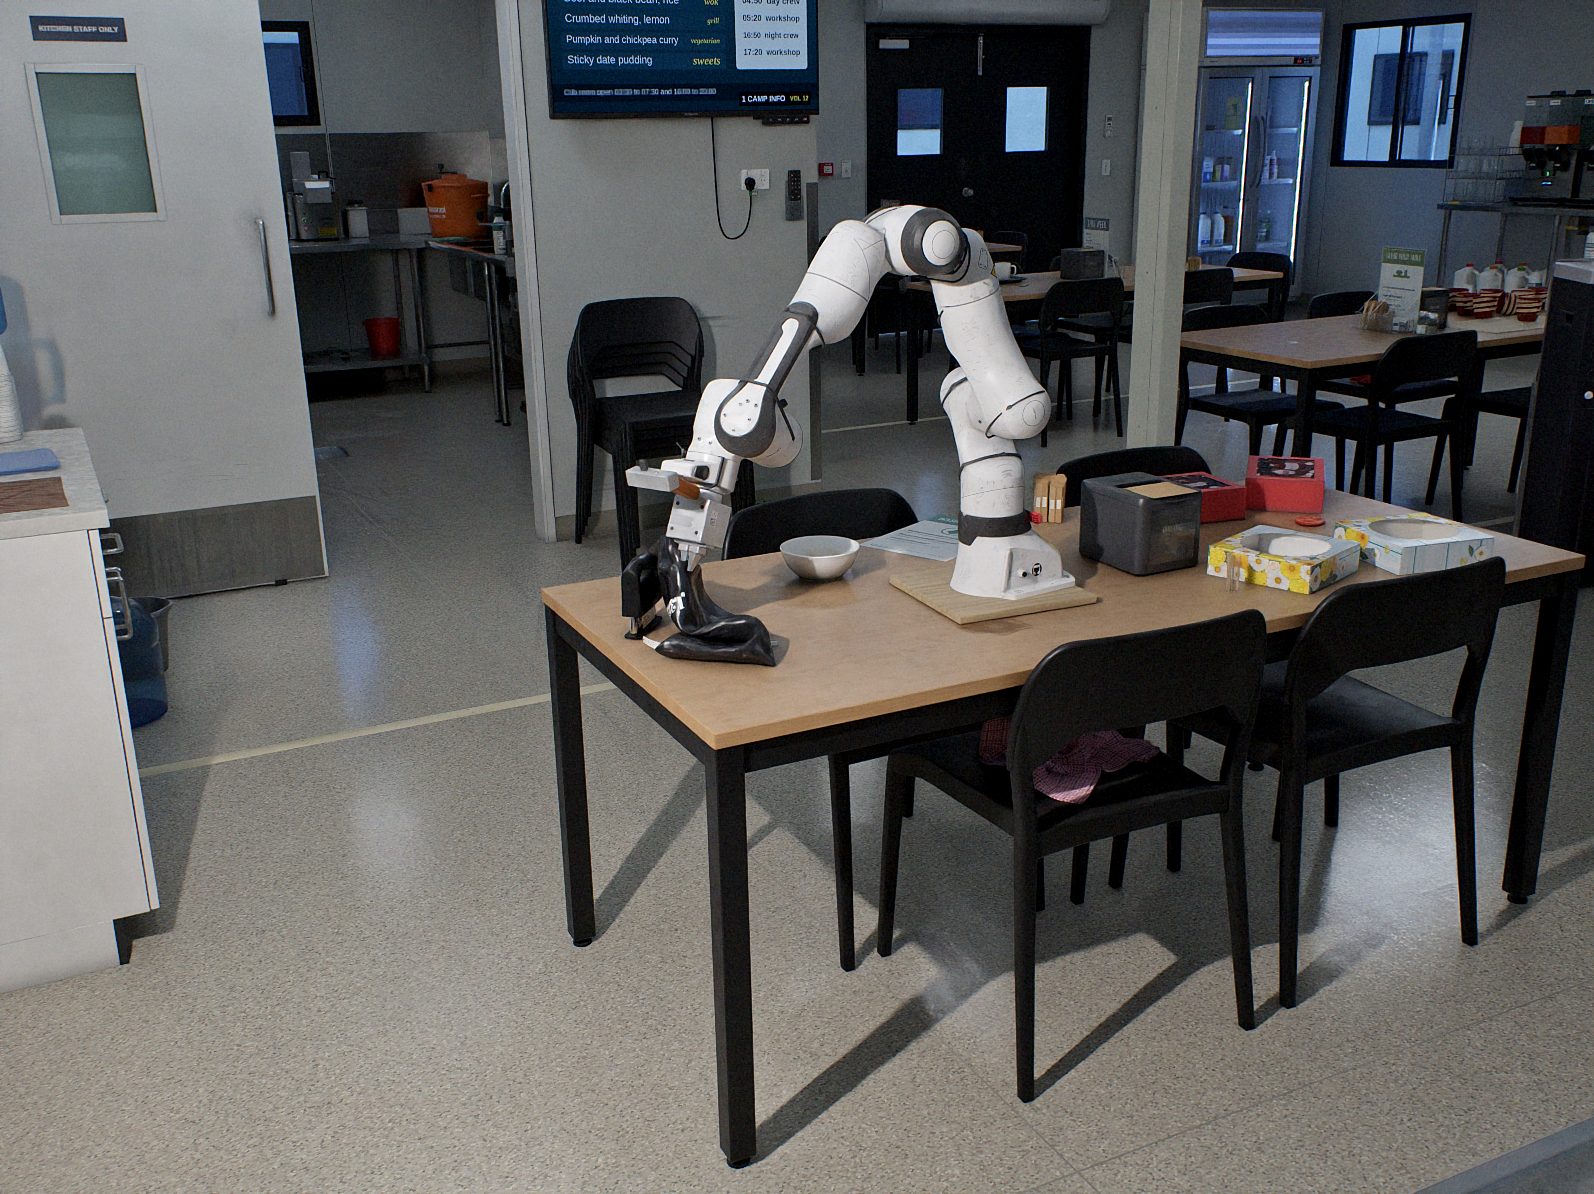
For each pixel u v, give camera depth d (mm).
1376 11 11434
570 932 3004
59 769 2828
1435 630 2656
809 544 2889
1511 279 10115
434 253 9615
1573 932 3002
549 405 5748
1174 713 2419
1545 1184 2310
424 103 9353
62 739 2817
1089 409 8340
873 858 3339
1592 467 4977
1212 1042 2664
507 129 5489
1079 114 11507
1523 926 3026
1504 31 10515
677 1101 2528
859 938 3015
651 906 3153
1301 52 11355
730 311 5980
